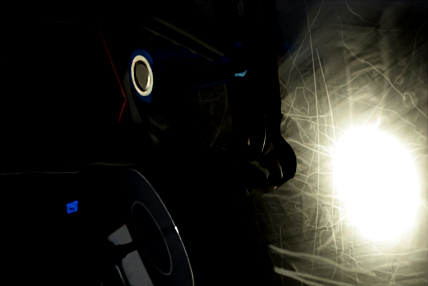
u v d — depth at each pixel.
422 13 0.079
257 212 0.190
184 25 0.069
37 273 2.882
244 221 0.205
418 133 0.095
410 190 0.102
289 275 0.178
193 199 0.259
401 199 0.106
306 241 0.159
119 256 0.240
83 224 2.347
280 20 0.134
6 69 0.635
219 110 0.194
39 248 3.032
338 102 0.122
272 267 0.192
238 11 0.154
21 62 0.647
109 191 0.543
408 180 0.102
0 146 0.066
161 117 0.268
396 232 0.111
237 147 0.173
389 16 0.090
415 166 0.098
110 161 0.100
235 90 0.165
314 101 0.132
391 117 0.103
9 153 0.066
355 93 0.113
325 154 0.135
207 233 0.256
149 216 0.254
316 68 0.126
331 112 0.126
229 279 0.247
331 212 0.140
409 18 0.084
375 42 0.099
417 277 0.104
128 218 0.322
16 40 0.571
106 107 0.413
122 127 0.110
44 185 0.651
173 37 0.071
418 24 0.082
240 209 0.205
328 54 0.119
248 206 0.196
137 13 0.058
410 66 0.090
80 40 0.437
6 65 0.622
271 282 0.197
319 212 0.147
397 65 0.095
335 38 0.113
